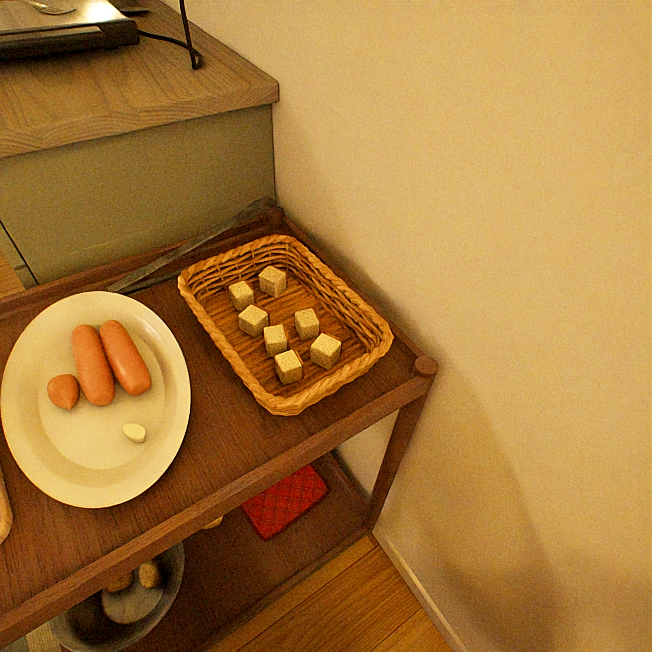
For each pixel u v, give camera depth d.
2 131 0.505
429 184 0.479
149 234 0.727
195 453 0.485
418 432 0.720
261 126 0.714
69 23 0.642
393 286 0.615
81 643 0.762
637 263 0.330
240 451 0.489
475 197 0.433
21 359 0.532
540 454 0.498
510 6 0.334
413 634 0.971
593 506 0.461
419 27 0.411
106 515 0.437
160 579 0.886
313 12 0.530
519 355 0.466
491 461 0.582
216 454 0.485
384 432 0.832
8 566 0.403
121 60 0.673
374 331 0.567
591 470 0.445
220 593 0.897
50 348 0.560
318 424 0.517
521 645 0.708
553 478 0.496
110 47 0.665
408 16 0.416
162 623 0.858
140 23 0.804
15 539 0.418
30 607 0.365
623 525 0.438
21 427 0.474
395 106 0.476
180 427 0.481
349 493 1.045
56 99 0.568
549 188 0.365
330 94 0.565
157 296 0.644
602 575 0.490
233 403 0.530
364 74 0.498
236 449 0.491
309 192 0.713
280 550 0.957
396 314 0.637
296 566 0.937
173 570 0.890
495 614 0.742
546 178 0.364
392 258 0.591
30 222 0.611
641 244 0.322
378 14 0.446
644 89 0.284
